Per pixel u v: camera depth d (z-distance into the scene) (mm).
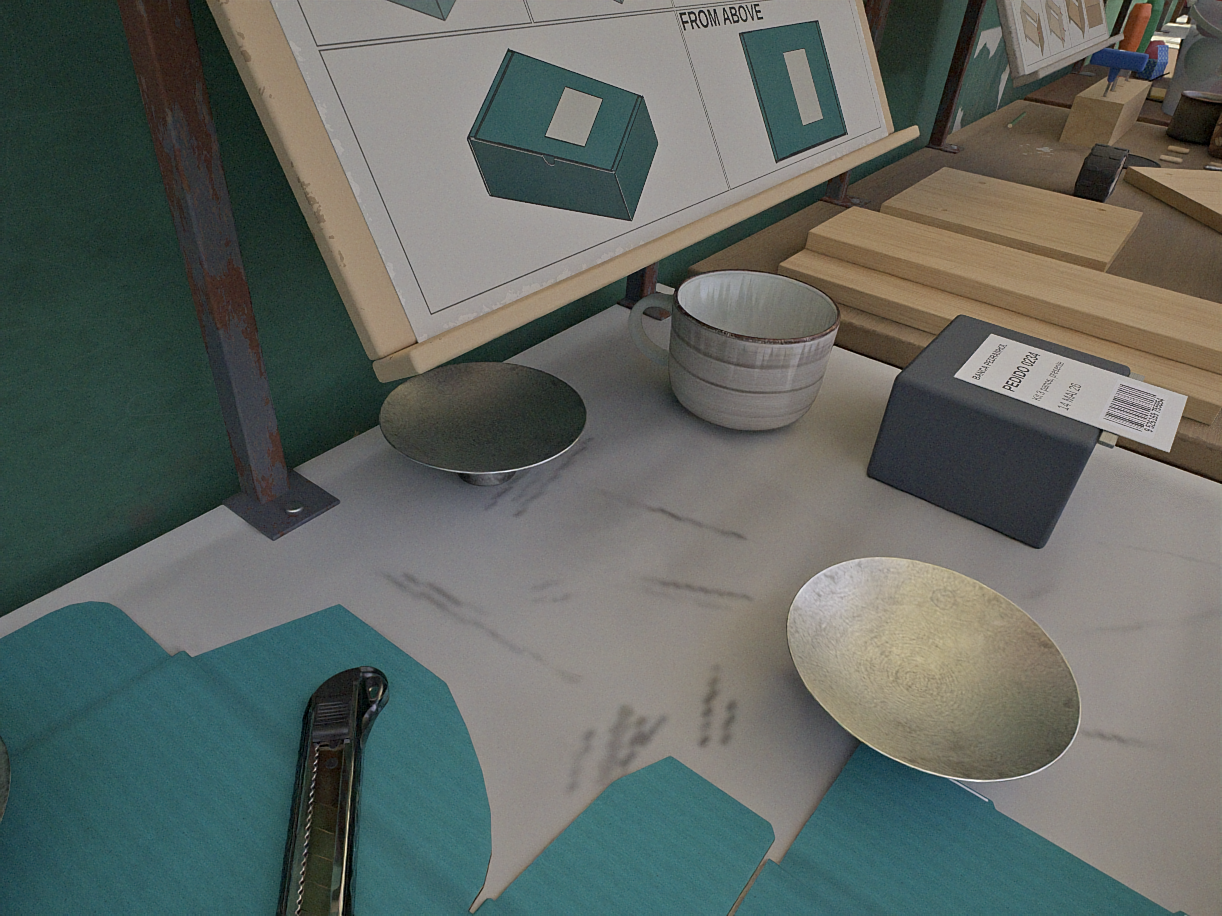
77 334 389
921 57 1157
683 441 539
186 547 427
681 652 391
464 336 266
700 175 393
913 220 916
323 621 388
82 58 347
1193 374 627
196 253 371
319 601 402
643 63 367
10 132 337
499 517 463
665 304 557
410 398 491
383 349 262
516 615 403
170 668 360
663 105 376
